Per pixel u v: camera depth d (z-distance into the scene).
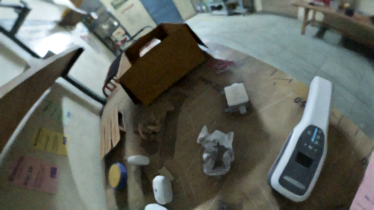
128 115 0.409
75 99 0.415
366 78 0.574
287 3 1.966
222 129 0.242
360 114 0.537
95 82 0.683
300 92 0.205
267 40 1.446
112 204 0.249
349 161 0.105
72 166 0.241
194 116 0.284
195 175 0.217
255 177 0.175
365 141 0.097
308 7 0.822
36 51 0.186
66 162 0.226
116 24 1.341
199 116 0.279
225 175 0.197
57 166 0.186
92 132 0.433
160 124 0.288
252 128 0.219
